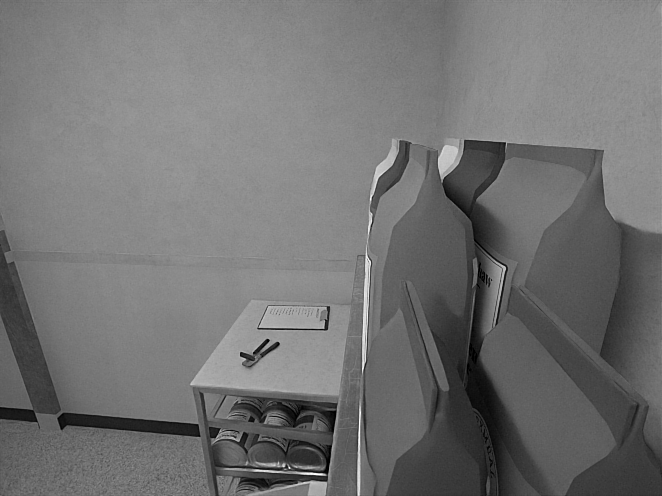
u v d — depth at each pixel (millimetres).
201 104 1593
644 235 342
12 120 1719
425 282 309
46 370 2186
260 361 1355
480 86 886
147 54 1551
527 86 613
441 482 171
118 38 1544
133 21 1515
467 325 334
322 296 1831
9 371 2256
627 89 370
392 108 1508
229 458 1397
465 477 170
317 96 1527
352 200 1653
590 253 283
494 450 213
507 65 709
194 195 1735
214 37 1499
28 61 1620
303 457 1350
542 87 558
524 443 190
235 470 1389
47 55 1602
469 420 187
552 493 171
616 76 388
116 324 2040
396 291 316
